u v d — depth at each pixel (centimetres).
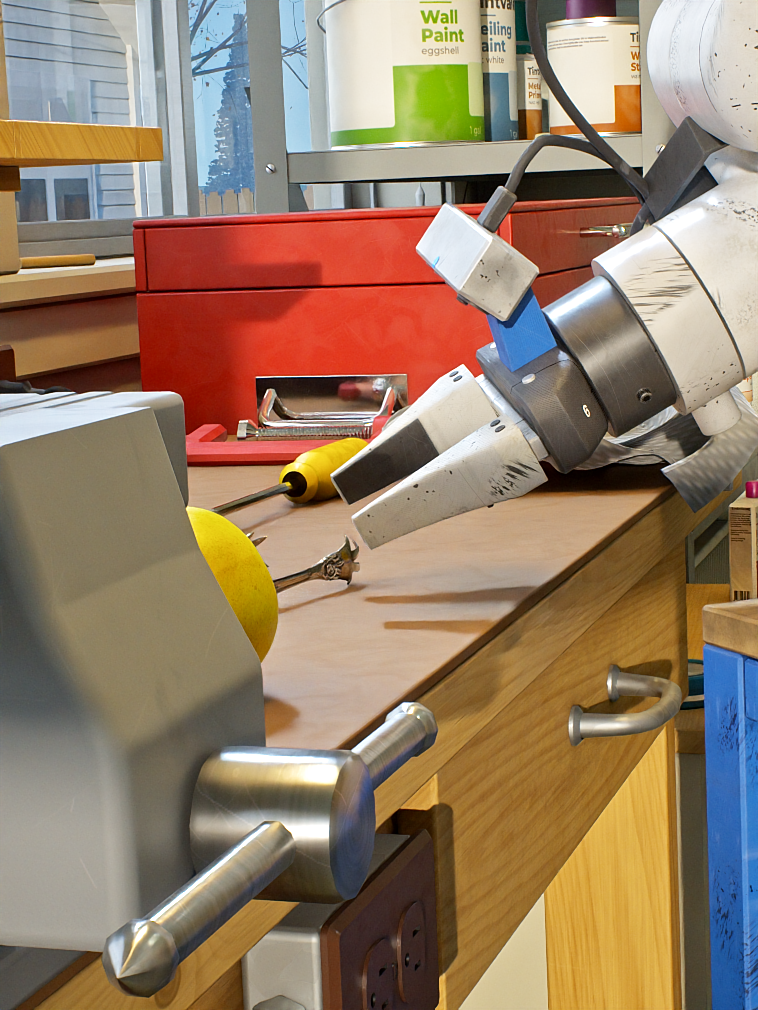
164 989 53.4
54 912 39.3
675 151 87.5
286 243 158.5
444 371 156.2
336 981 69.1
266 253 159.1
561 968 148.7
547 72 86.4
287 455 137.3
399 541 104.9
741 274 85.0
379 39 222.1
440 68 222.9
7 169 100.7
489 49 241.4
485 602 88.2
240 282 160.1
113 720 38.8
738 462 117.2
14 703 38.9
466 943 90.0
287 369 159.9
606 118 220.4
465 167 215.1
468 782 90.3
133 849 39.0
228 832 40.6
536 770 101.7
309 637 82.6
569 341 86.0
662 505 118.2
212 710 42.5
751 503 196.6
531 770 100.8
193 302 161.5
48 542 39.2
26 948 45.4
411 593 90.9
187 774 41.3
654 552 115.9
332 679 75.2
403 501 85.3
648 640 128.6
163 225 161.3
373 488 91.7
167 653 41.7
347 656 78.9
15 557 38.6
